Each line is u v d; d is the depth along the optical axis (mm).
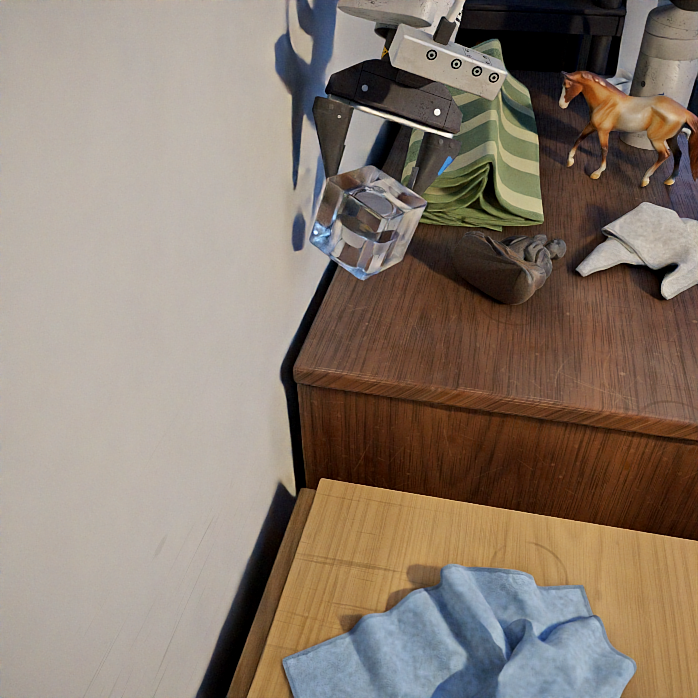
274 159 612
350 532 678
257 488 694
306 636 594
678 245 829
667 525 737
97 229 352
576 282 810
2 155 277
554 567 643
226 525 614
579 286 803
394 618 603
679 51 1005
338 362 703
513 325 747
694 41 997
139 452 430
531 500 761
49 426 333
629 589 624
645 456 682
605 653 566
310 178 737
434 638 578
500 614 603
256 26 528
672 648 580
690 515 720
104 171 351
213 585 600
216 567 602
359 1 574
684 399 652
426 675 563
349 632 593
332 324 753
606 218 929
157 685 506
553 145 1122
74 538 368
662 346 715
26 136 290
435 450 745
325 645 585
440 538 671
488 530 677
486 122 948
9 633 322
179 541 512
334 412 743
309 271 784
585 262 822
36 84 291
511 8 1379
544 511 767
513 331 739
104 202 355
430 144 652
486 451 728
